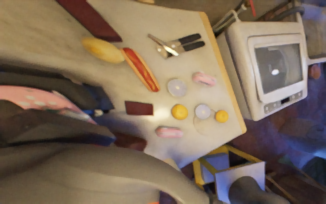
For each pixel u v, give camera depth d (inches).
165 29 22.10
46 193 6.42
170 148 26.22
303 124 85.98
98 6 18.51
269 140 88.92
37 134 9.33
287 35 35.31
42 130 9.34
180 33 23.37
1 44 16.21
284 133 89.60
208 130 30.83
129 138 21.19
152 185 8.21
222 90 30.91
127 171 7.55
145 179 7.98
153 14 21.09
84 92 12.83
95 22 17.39
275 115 87.91
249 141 79.32
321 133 75.93
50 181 6.54
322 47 60.71
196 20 24.46
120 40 19.23
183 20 23.31
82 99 12.93
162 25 21.82
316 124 81.06
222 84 30.57
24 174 6.66
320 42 59.90
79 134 10.20
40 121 9.31
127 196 7.67
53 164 6.68
